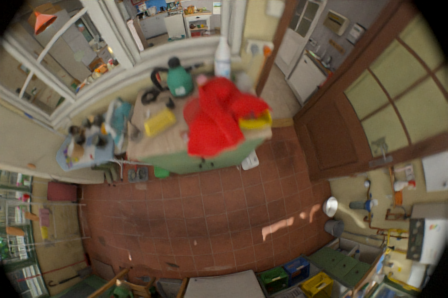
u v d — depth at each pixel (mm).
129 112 549
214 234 1099
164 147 452
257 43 397
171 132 473
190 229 1112
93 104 495
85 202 1092
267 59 511
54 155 442
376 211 432
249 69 599
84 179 824
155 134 470
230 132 415
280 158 1366
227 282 759
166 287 784
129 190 1220
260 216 1158
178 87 459
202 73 589
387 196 337
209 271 939
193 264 967
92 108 519
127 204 1161
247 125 443
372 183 549
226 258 1002
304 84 1340
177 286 807
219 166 1127
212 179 1289
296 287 486
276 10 233
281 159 1362
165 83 573
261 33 367
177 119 492
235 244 1059
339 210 1002
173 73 407
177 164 750
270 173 1309
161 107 516
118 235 1007
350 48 446
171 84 443
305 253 953
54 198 546
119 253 912
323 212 1122
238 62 544
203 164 895
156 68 378
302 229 1075
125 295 409
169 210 1171
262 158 1366
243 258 997
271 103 1634
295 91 1679
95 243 888
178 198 1218
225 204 1206
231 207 1195
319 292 382
